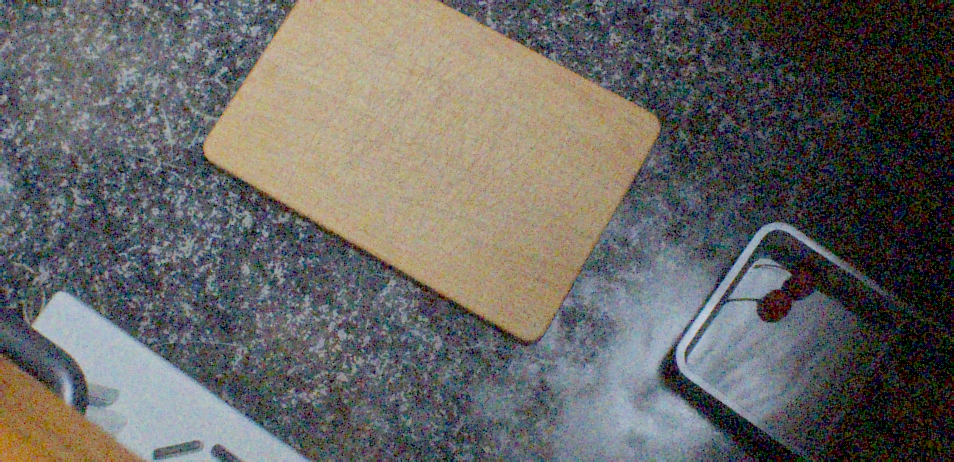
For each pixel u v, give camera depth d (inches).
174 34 31.74
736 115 30.34
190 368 29.41
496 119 29.99
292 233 30.16
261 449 27.79
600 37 31.08
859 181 29.72
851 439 27.60
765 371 28.60
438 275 29.03
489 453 28.49
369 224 29.46
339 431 28.82
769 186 29.81
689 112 30.42
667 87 30.63
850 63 68.36
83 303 29.35
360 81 30.44
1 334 13.06
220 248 30.16
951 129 67.04
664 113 30.45
